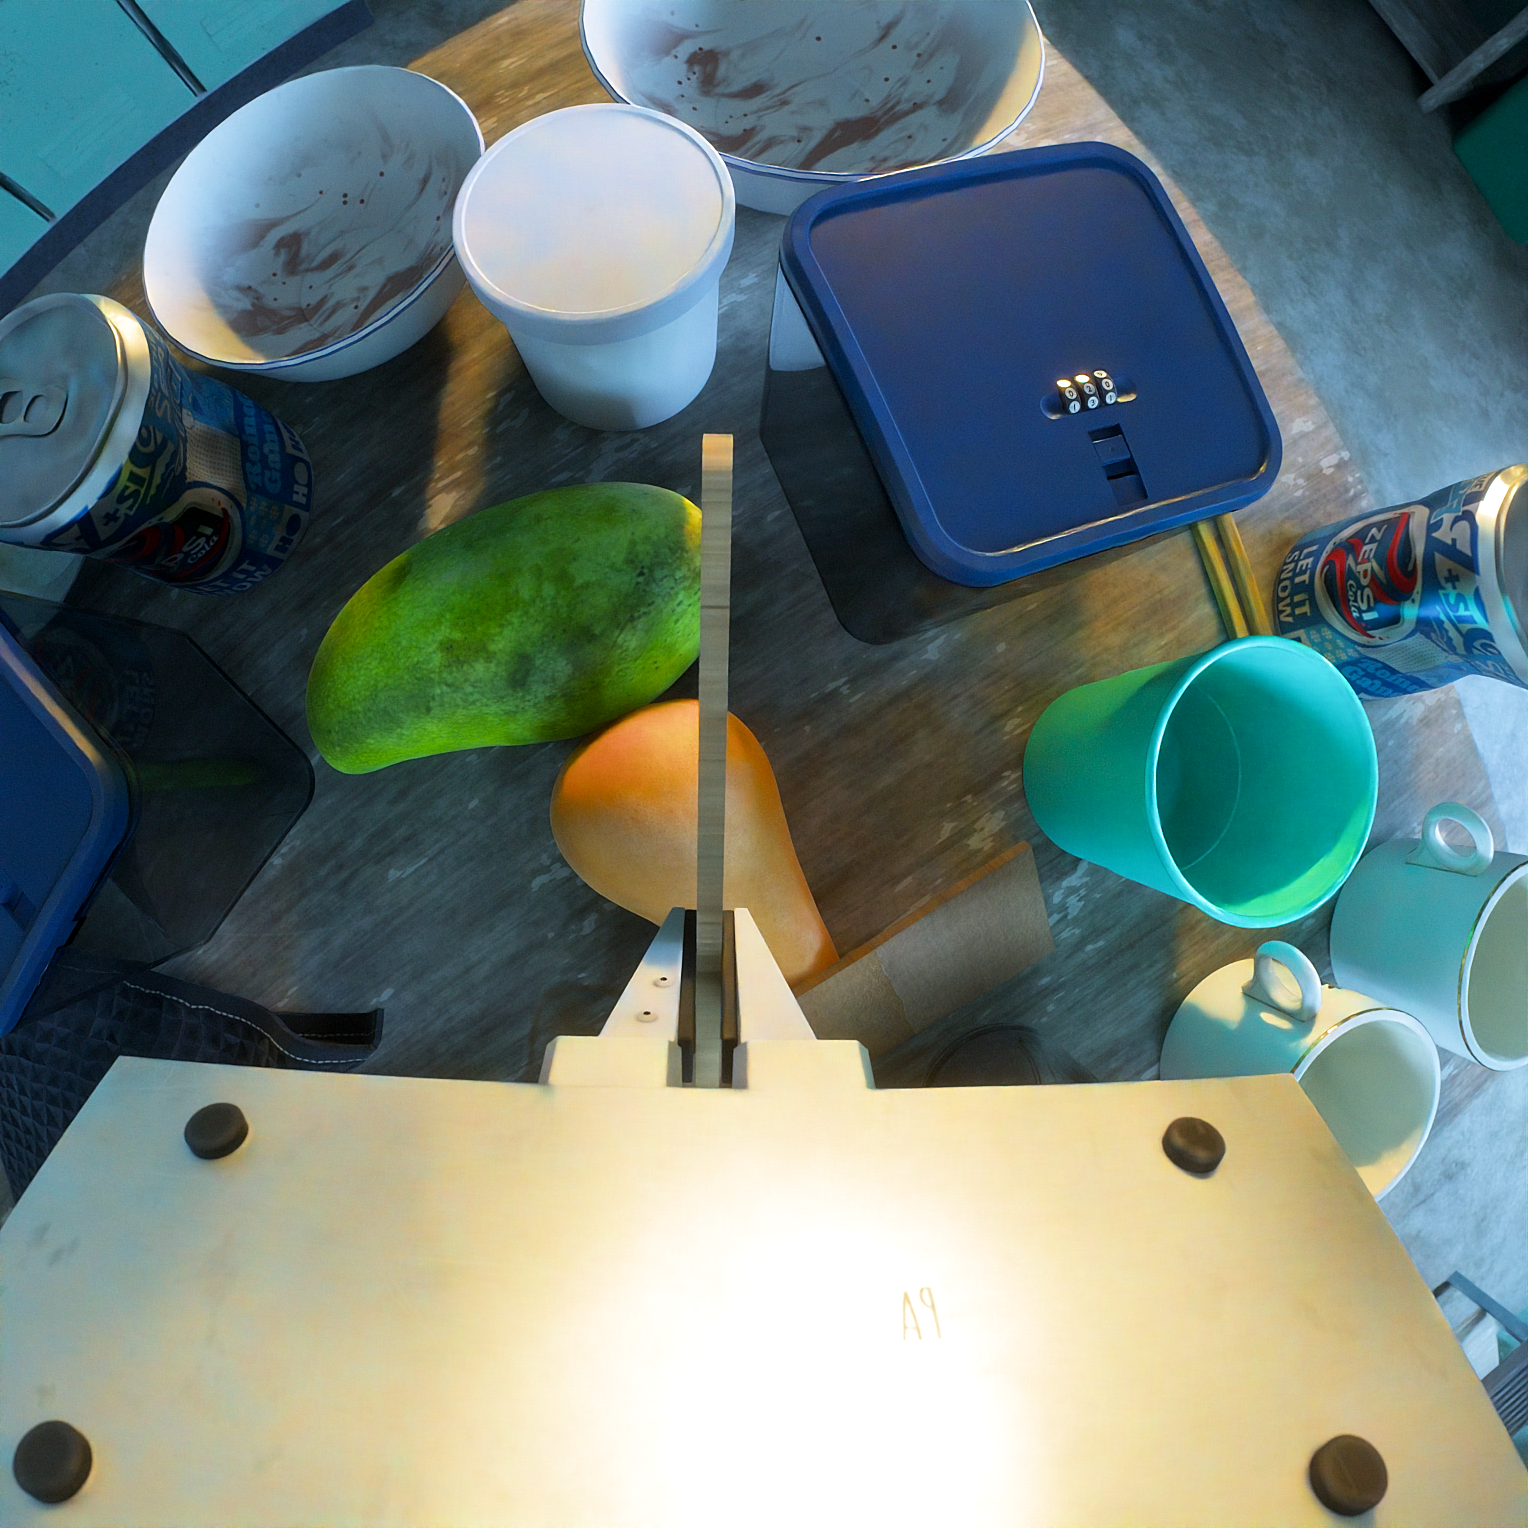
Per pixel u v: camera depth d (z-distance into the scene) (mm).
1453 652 192
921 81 212
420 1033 292
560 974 289
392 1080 75
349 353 203
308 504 245
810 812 280
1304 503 259
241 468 213
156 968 285
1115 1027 298
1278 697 205
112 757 165
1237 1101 74
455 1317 55
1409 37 690
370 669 222
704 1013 128
